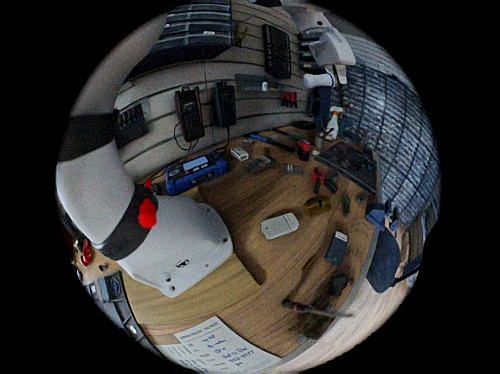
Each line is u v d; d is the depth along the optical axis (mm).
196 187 314
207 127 476
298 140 536
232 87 372
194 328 76
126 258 71
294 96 574
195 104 334
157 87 245
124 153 282
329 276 139
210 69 320
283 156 442
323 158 415
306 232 214
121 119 210
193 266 154
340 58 72
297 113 797
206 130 481
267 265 174
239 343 62
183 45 127
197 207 184
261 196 295
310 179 336
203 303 114
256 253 192
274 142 508
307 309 59
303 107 802
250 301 127
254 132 616
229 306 120
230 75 384
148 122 307
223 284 143
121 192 76
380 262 263
